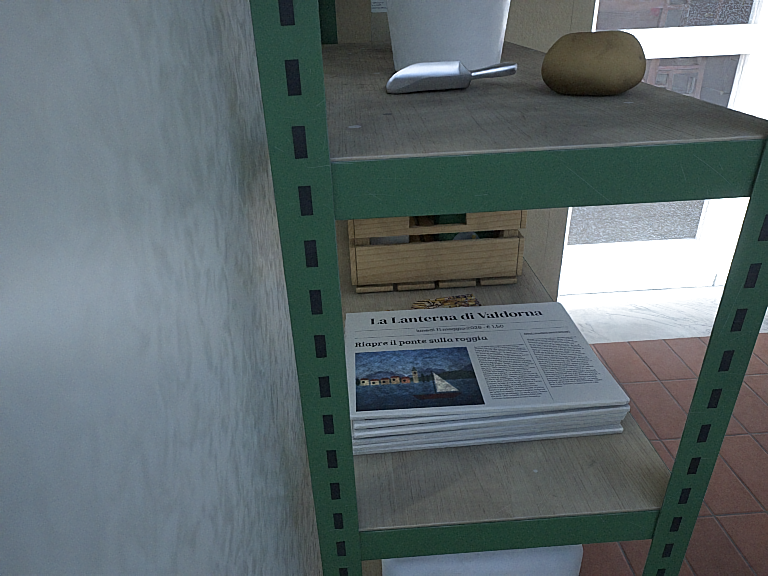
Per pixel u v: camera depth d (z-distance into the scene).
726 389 0.461
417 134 0.407
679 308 1.699
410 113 0.477
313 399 0.443
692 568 0.957
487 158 0.362
